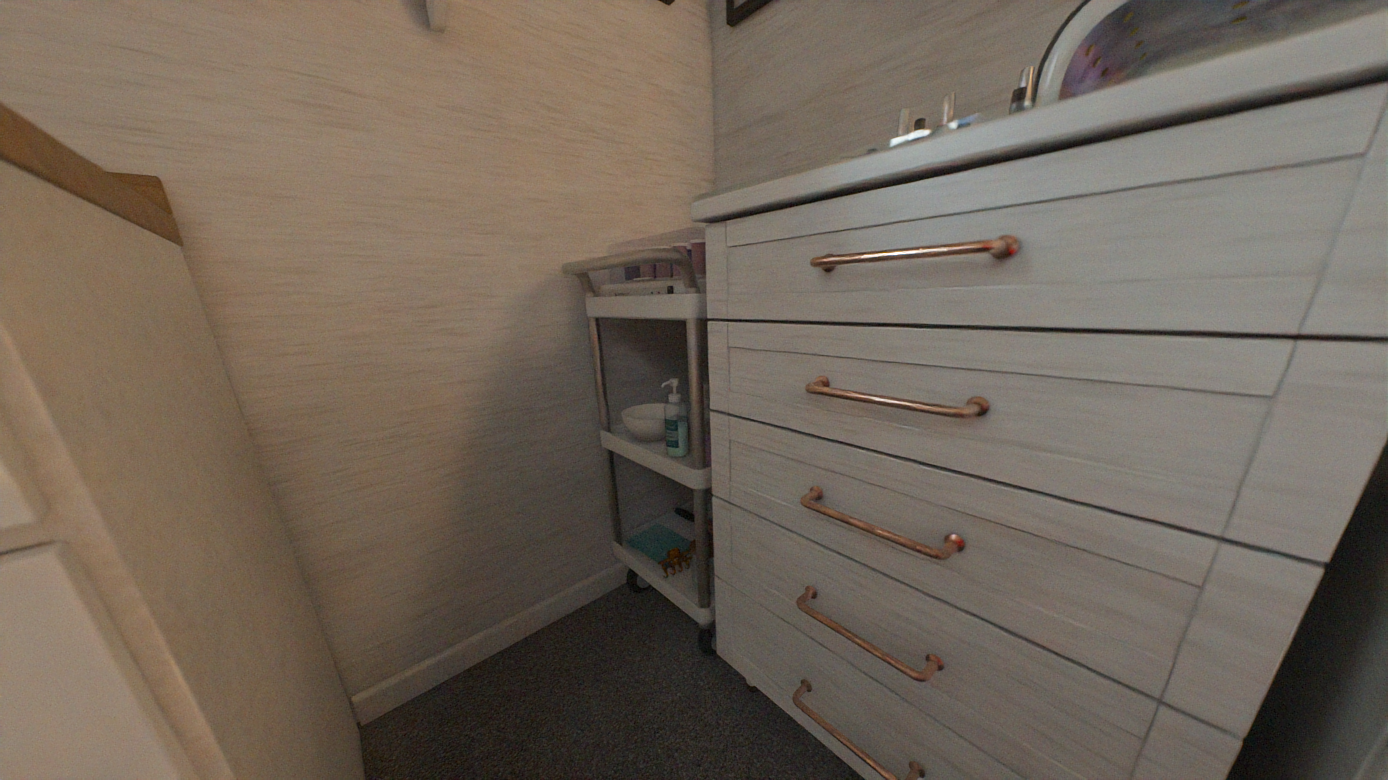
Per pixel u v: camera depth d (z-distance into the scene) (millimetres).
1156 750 347
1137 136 283
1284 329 256
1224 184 263
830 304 475
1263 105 255
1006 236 343
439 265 762
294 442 681
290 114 608
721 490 694
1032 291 341
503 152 793
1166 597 324
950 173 386
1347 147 229
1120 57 390
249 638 386
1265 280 258
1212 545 298
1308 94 242
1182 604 319
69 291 260
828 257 425
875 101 796
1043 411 355
